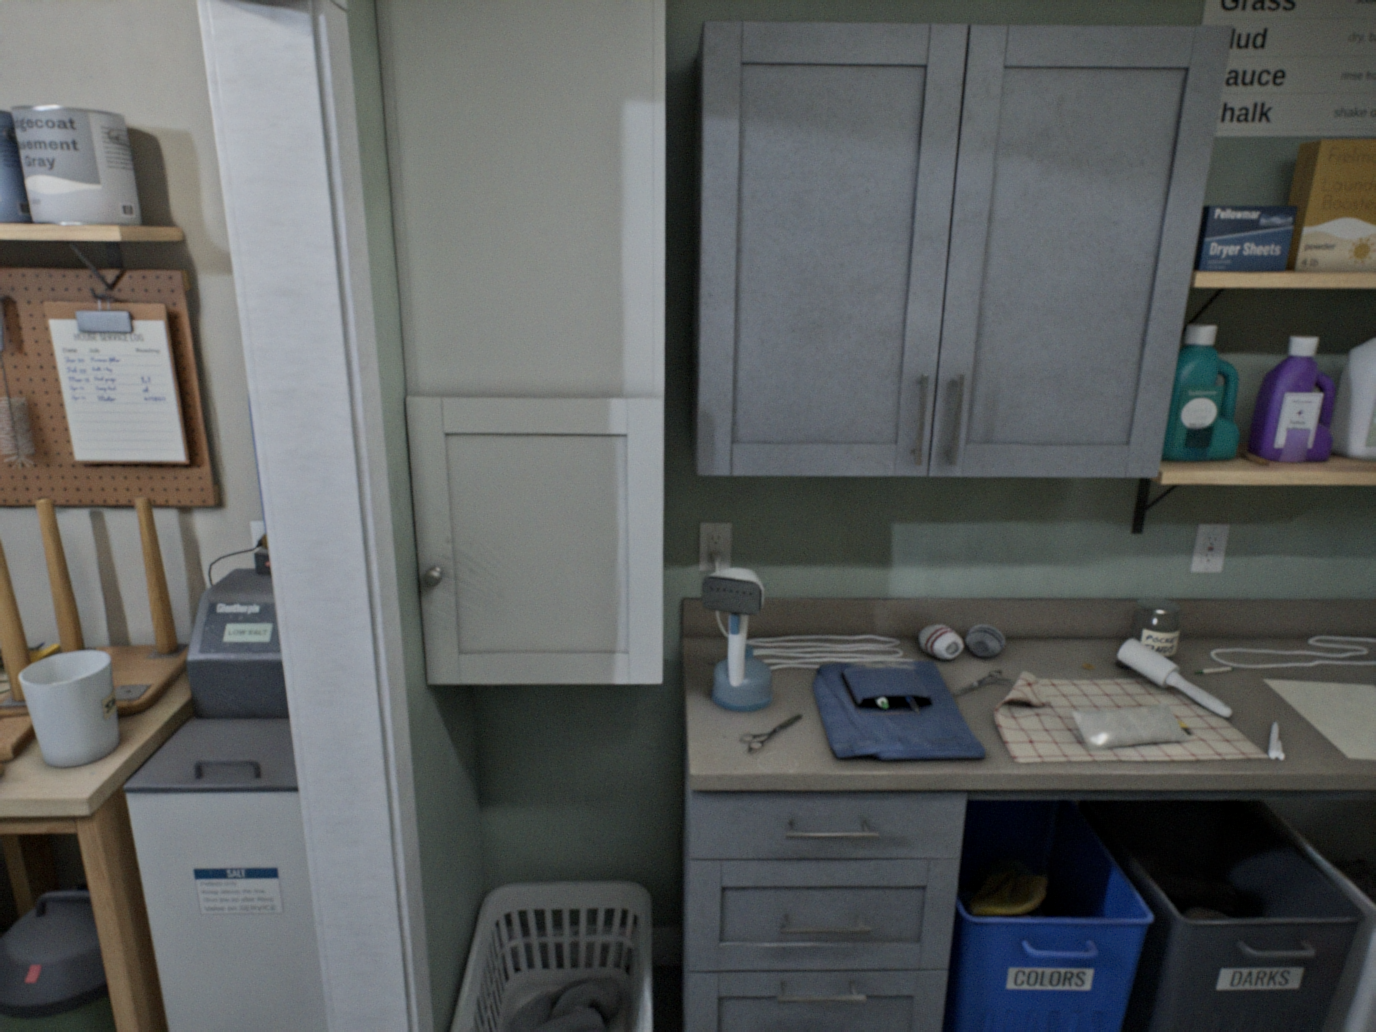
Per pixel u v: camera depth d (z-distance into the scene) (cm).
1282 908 193.2
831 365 159.6
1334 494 200.4
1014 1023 178.4
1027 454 164.2
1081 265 155.7
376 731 140.1
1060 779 154.8
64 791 151.9
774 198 151.5
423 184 144.4
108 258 180.5
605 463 156.7
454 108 141.3
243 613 175.2
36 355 183.0
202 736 169.3
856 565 202.8
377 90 138.3
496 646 166.0
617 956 229.8
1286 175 181.2
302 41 112.8
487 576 162.1
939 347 159.2
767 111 147.7
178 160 176.1
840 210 152.3
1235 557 204.1
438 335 151.1
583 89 141.0
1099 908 190.3
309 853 146.8
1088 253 155.2
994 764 156.5
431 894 172.2
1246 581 205.8
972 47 145.0
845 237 153.5
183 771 158.3
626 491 158.2
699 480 196.4
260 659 172.1
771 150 149.4
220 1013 168.5
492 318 150.5
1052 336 159.0
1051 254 155.1
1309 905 185.7
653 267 148.8
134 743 166.1
